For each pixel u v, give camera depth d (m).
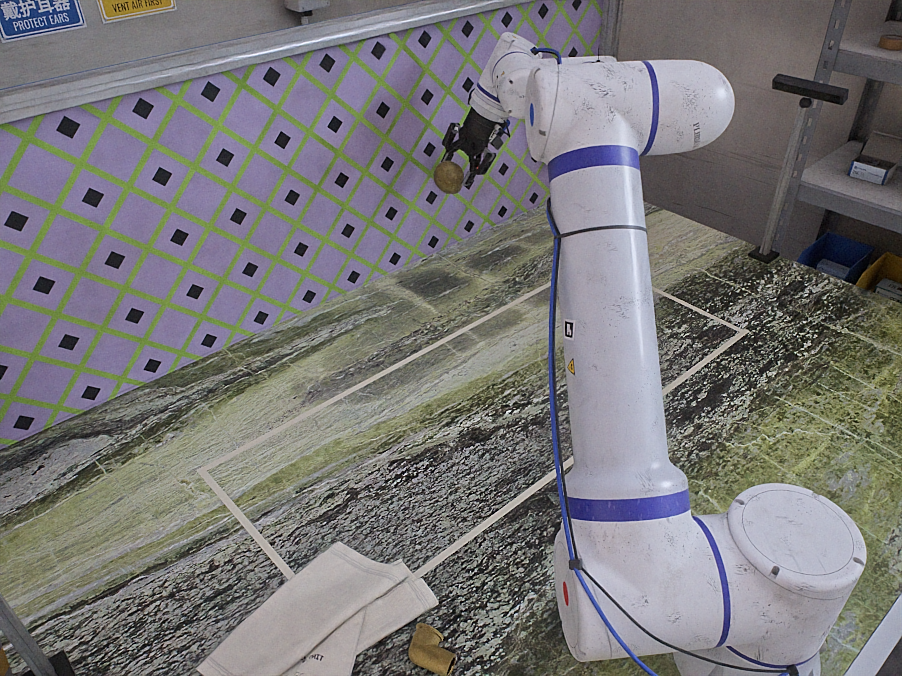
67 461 1.342
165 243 1.411
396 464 1.321
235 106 1.380
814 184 1.972
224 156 1.412
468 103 1.607
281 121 1.461
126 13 1.792
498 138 1.672
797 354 1.559
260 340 1.640
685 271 1.846
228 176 1.437
